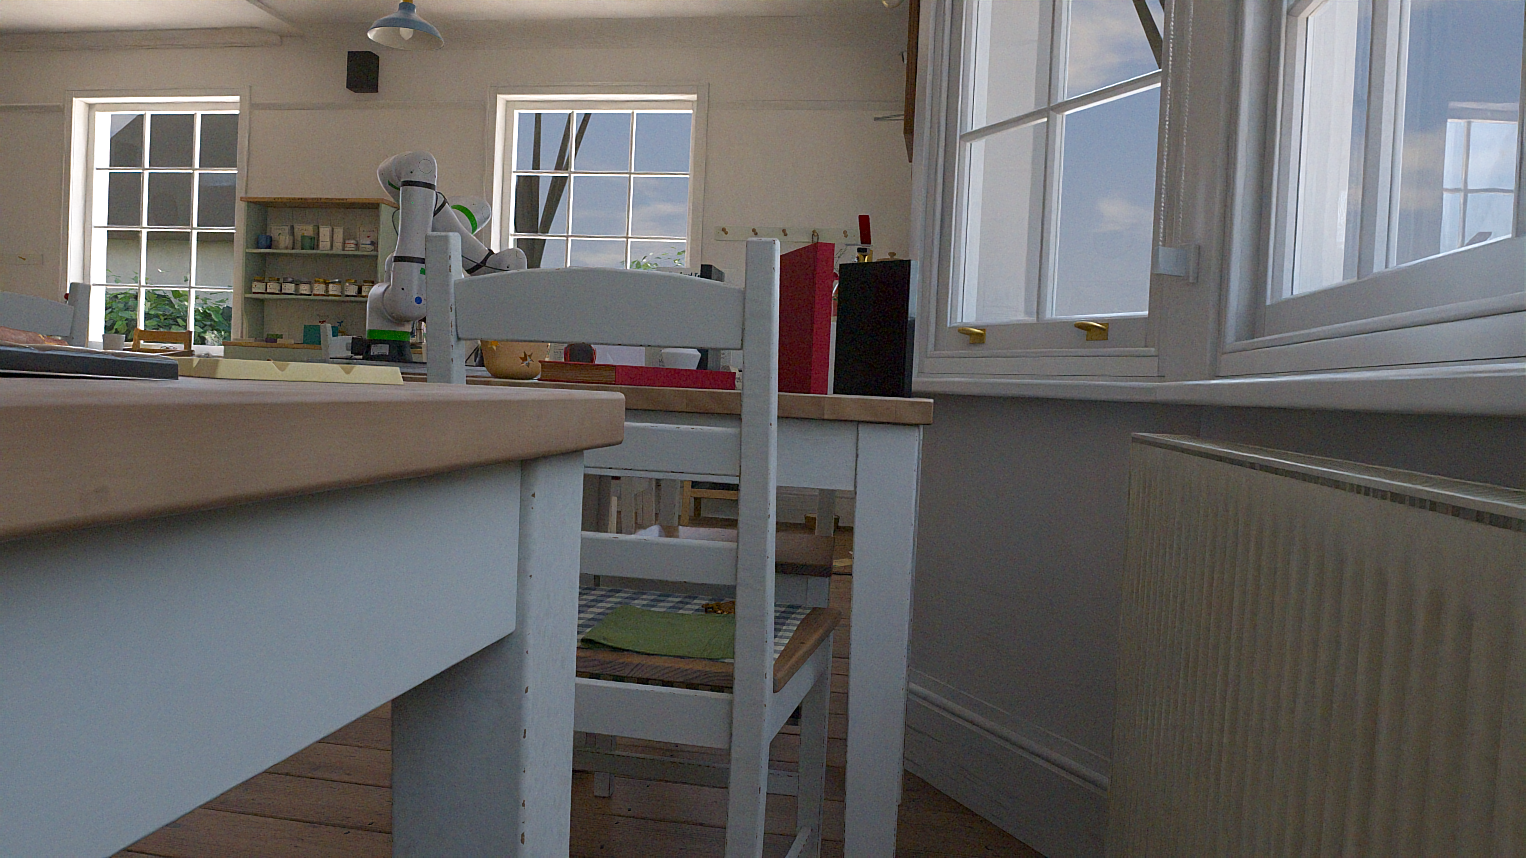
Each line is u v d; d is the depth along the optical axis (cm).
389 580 38.7
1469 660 50.8
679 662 114.1
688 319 103.4
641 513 559.5
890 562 130.9
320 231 623.8
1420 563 55.4
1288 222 134.6
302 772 195.0
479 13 594.9
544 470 51.9
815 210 591.7
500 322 107.4
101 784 25.2
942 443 207.4
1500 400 57.2
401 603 39.7
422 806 52.5
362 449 31.9
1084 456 171.6
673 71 602.1
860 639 131.8
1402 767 56.0
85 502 21.3
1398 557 58.1
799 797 143.9
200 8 603.2
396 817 52.8
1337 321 111.0
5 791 22.5
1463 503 50.9
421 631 41.4
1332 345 101.5
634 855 168.1
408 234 320.2
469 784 52.0
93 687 24.9
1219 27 144.5
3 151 675.5
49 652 23.5
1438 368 65.9
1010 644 187.1
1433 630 54.2
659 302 103.6
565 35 609.2
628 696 111.3
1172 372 153.6
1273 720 77.8
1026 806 178.6
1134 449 136.8
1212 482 98.0
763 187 596.0
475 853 52.2
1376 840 58.6
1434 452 79.3
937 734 202.6
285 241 627.2
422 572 41.3
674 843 173.1
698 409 132.4
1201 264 147.6
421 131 628.0
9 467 19.5
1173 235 154.2
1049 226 185.5
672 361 172.7
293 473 28.5
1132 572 133.7
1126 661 134.2
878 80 583.7
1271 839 75.9
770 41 592.0
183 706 28.0
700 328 103.3
